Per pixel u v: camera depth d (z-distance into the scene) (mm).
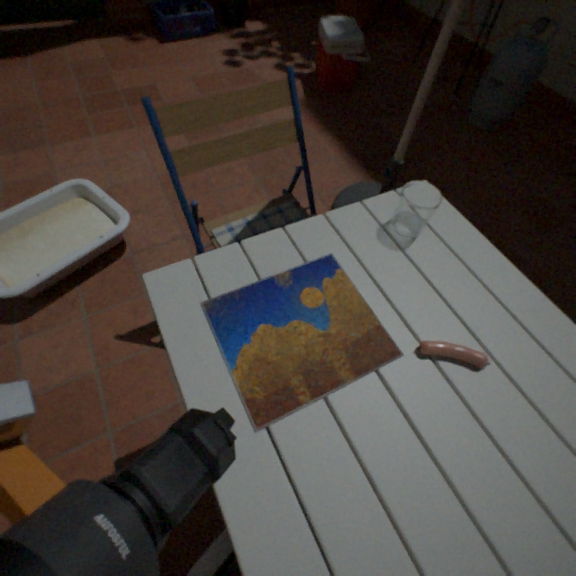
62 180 1766
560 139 2274
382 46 2905
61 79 2296
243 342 561
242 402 508
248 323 581
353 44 2176
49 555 166
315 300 614
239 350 553
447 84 2603
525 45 1915
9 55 2412
